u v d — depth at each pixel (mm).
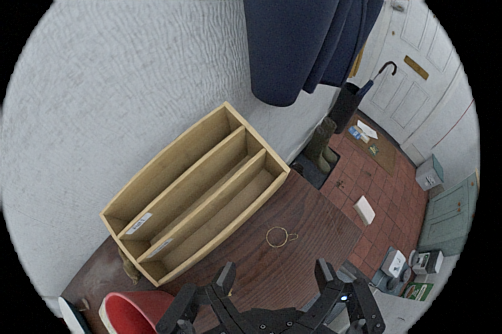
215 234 198
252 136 196
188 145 193
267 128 452
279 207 215
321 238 182
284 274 164
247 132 200
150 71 129
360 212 833
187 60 153
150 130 180
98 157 134
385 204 821
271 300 144
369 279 555
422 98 528
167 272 165
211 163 190
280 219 206
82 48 53
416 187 779
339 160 1088
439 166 502
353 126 1231
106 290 137
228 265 121
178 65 149
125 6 55
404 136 934
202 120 185
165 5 82
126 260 161
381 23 449
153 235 193
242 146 222
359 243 737
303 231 192
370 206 837
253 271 172
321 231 187
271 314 56
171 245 170
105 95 104
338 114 1042
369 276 569
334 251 167
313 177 1048
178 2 87
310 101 604
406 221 672
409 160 939
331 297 55
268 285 158
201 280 169
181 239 181
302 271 161
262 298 148
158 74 139
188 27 120
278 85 194
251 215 210
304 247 180
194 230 194
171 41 120
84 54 59
